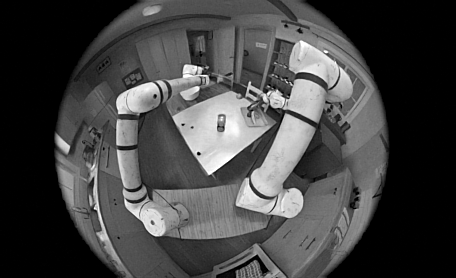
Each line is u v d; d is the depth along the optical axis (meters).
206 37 2.059
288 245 0.432
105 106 0.747
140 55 0.906
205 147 0.752
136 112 0.261
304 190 1.146
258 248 0.641
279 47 0.974
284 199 0.330
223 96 1.122
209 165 0.678
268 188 0.298
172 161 1.481
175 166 1.438
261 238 0.847
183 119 0.921
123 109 0.227
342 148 0.903
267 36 1.729
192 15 0.570
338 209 0.243
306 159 0.962
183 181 1.319
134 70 1.237
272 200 0.335
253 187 0.335
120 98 0.213
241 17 0.767
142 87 0.208
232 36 1.348
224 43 1.715
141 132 1.846
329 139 0.666
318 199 0.655
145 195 0.363
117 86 1.147
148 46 0.852
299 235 0.451
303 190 1.149
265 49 2.328
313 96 0.140
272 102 0.625
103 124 0.882
